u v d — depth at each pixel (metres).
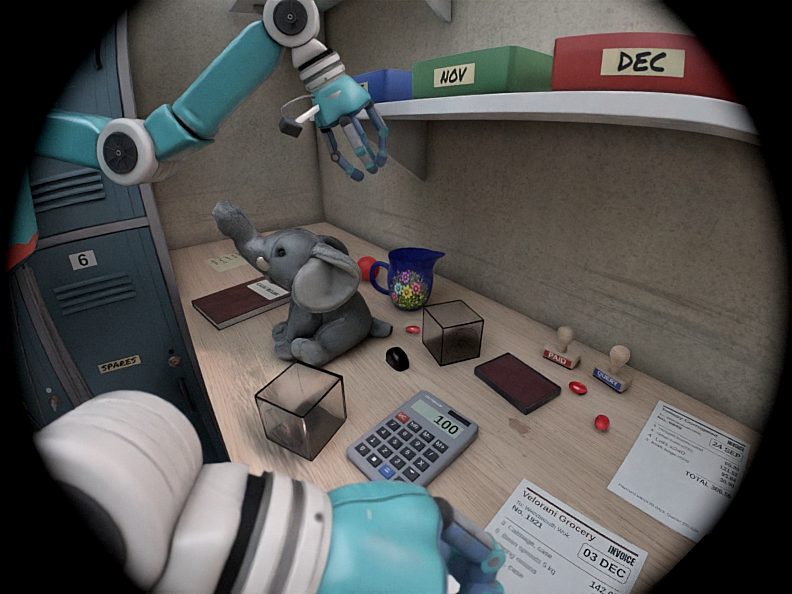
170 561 0.096
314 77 0.418
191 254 1.078
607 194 0.525
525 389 0.500
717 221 0.408
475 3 0.605
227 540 0.104
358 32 0.919
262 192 1.255
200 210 1.149
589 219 0.561
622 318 0.557
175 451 0.126
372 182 1.068
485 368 0.545
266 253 0.508
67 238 0.616
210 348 0.613
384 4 0.803
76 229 0.631
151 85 0.925
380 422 0.442
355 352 0.605
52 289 0.627
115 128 0.406
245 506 0.120
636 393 0.500
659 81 0.238
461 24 0.647
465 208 0.783
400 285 0.692
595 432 0.437
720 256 0.416
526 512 0.342
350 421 0.463
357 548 0.123
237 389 0.517
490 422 0.460
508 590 0.273
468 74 0.384
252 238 0.510
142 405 0.133
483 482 0.378
